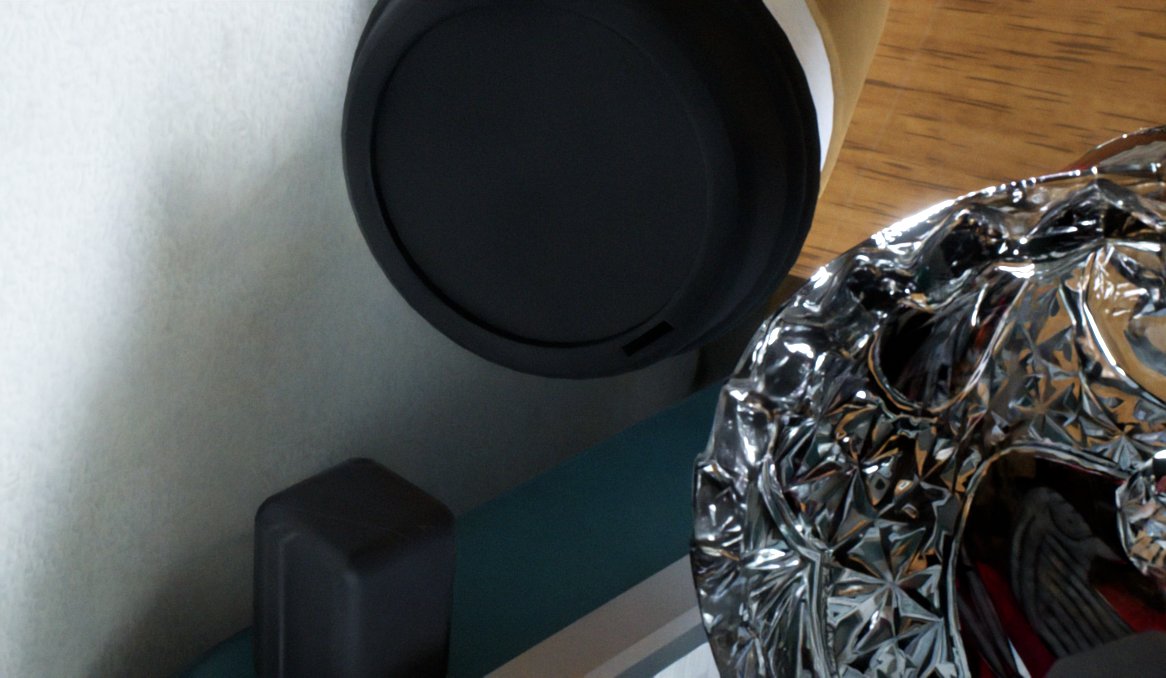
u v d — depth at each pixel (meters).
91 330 0.312
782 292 0.695
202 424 0.360
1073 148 0.302
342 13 0.373
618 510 0.365
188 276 0.340
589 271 0.235
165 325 0.336
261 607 0.308
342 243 0.401
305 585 0.296
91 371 0.316
